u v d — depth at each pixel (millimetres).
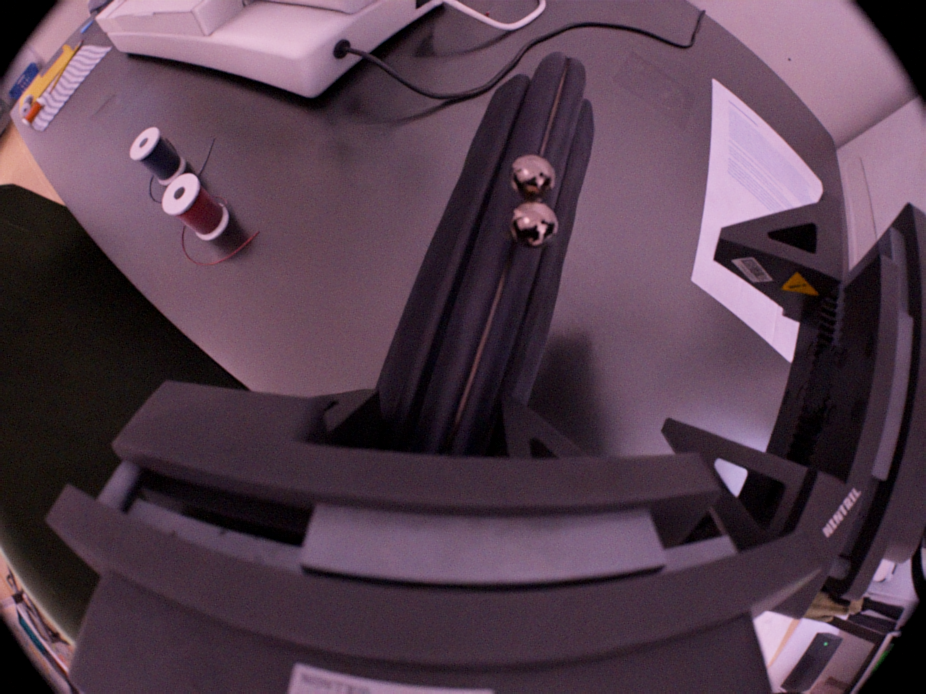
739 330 221
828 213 66
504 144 104
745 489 79
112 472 155
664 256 221
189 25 144
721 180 238
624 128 233
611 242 218
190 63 211
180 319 187
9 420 95
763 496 64
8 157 797
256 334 191
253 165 203
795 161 264
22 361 131
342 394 84
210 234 191
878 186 273
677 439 82
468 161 124
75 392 174
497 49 233
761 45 372
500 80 228
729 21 378
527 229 71
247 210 199
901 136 181
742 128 255
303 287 197
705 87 258
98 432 171
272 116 209
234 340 189
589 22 248
